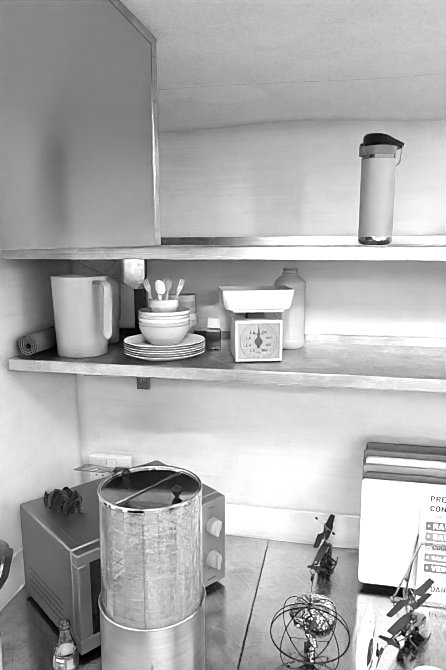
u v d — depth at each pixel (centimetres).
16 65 58.1
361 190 129.4
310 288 159.7
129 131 89.3
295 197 156.5
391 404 160.0
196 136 159.8
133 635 98.7
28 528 140.2
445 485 140.5
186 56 109.3
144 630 98.1
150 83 98.2
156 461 170.9
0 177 56.0
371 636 114.7
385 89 130.5
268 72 119.9
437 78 123.6
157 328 134.6
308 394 164.9
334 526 169.0
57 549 127.2
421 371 124.1
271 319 134.8
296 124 153.3
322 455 167.0
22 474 151.1
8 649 127.5
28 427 153.3
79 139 72.5
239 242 160.5
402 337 154.8
